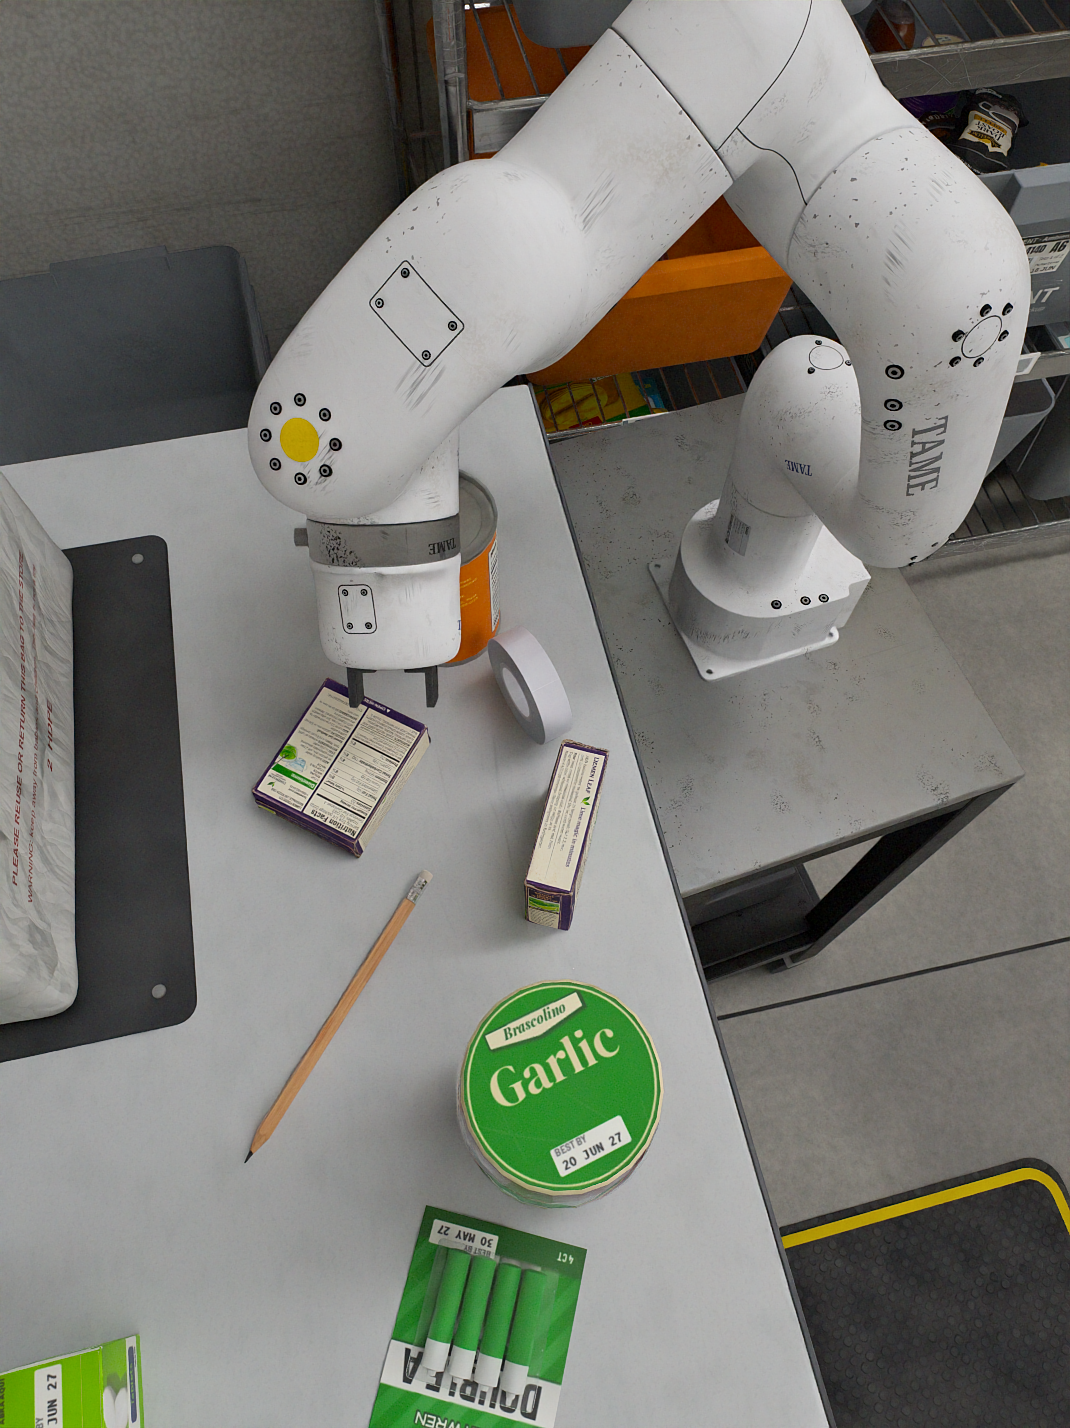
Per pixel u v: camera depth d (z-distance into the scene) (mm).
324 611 509
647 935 577
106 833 598
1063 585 1769
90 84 1321
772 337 1836
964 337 419
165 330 1569
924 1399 1217
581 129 394
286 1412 473
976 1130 1365
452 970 567
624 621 867
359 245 1619
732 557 767
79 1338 485
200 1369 480
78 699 638
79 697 639
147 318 1546
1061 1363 1235
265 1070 542
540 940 575
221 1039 549
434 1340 475
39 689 575
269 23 1302
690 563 804
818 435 612
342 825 576
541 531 705
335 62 1362
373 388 400
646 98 384
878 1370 1230
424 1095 537
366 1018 554
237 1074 541
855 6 877
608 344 1185
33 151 1381
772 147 417
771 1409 475
